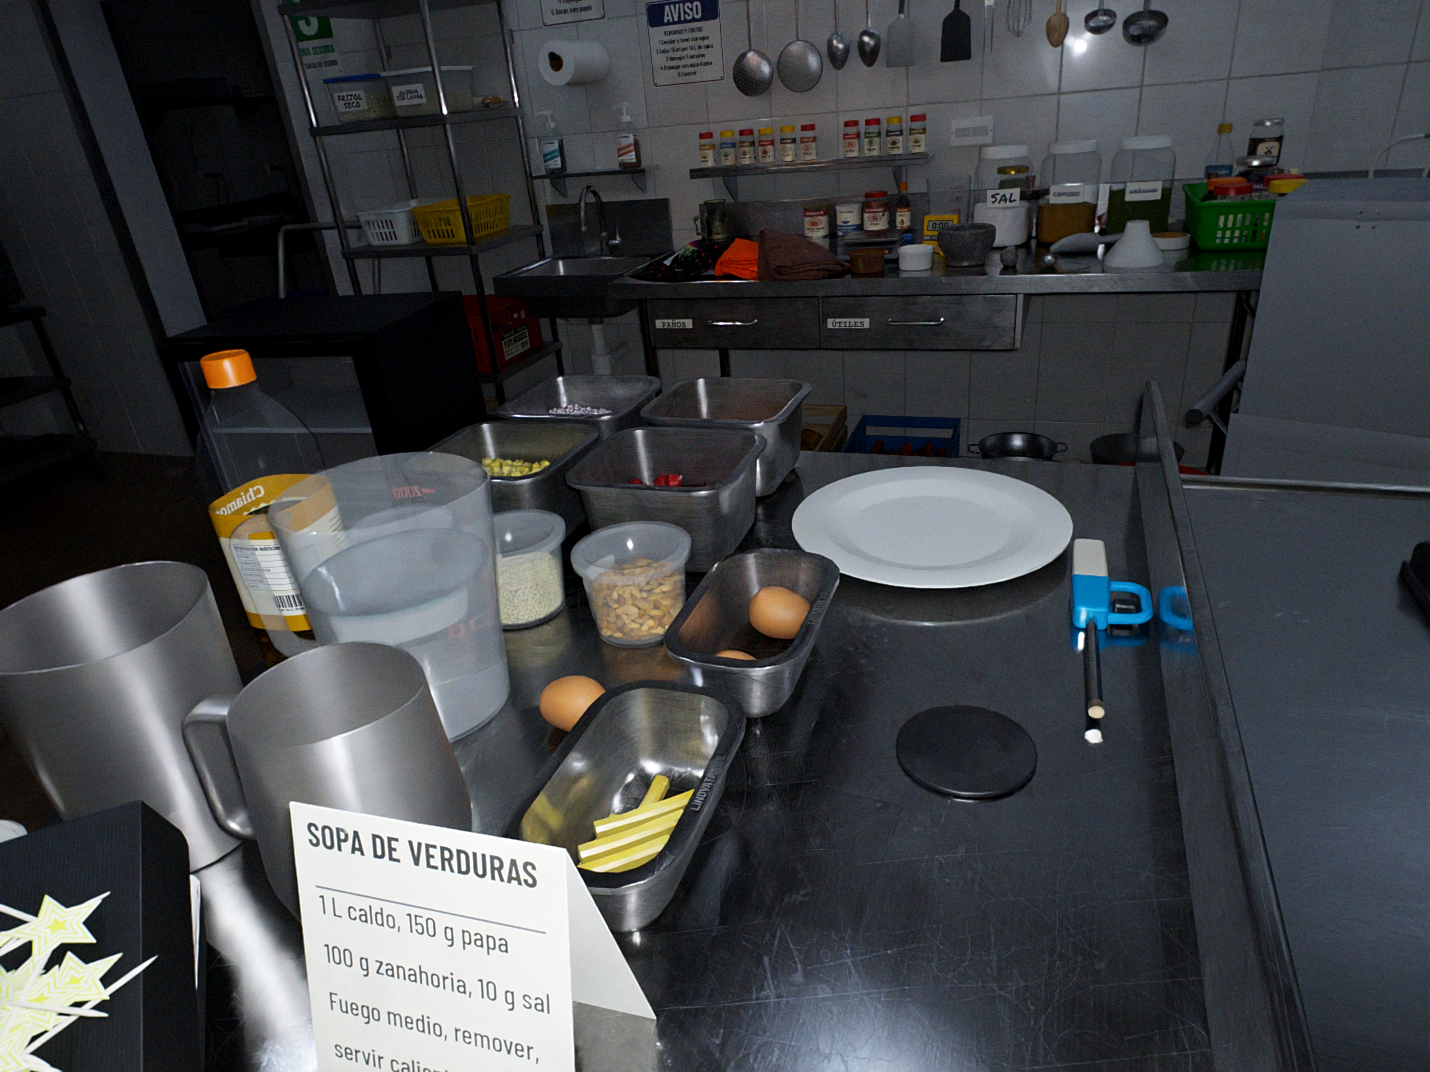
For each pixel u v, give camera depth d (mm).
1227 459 1564
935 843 549
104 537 3440
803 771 616
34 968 389
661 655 759
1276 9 2182
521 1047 373
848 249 2304
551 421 1055
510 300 3161
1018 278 1967
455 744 676
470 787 632
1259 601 752
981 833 553
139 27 4670
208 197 5119
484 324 2827
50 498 3877
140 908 425
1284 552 820
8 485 4079
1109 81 2360
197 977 463
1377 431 1410
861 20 2490
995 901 507
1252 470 1549
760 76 2641
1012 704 661
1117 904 498
